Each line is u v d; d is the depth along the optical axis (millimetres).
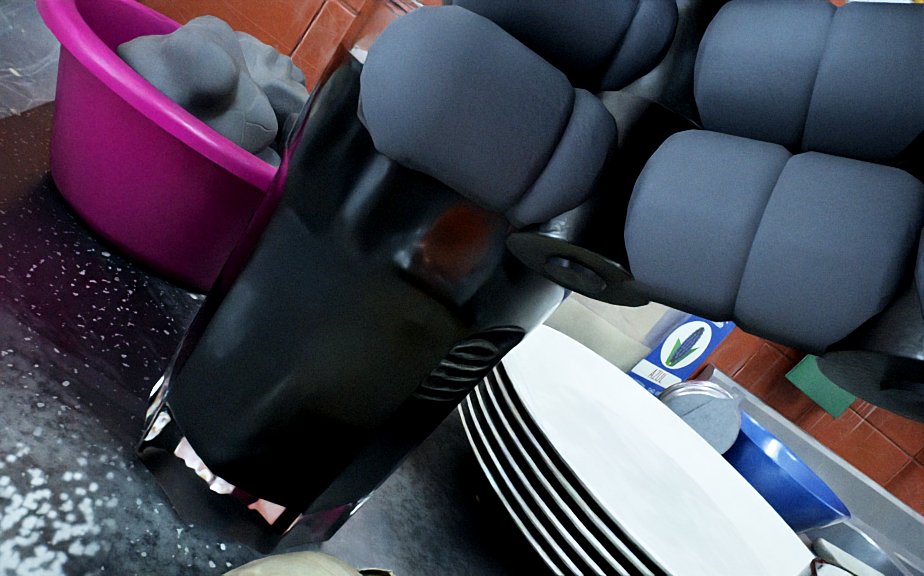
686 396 492
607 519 237
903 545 1068
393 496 240
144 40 228
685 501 344
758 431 623
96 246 245
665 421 421
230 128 241
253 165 215
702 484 391
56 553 140
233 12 525
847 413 920
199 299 263
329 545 197
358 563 199
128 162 224
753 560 338
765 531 371
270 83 293
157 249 243
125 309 226
